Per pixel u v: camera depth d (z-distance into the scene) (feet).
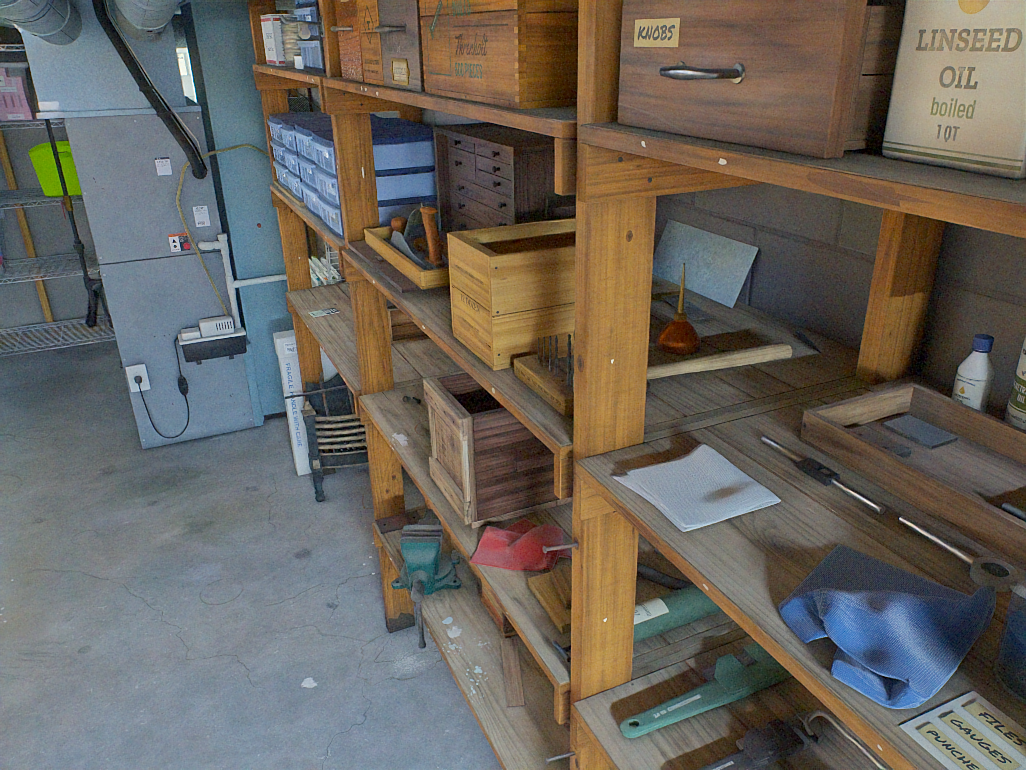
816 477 3.193
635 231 3.100
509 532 5.205
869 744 2.090
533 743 5.411
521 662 6.105
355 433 11.432
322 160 7.495
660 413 3.782
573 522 3.662
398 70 4.755
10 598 9.173
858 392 3.958
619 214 3.041
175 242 11.510
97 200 10.904
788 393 3.962
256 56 9.244
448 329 4.906
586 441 3.387
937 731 2.054
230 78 11.224
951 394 3.918
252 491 11.218
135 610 8.936
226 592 9.192
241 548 9.975
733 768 3.537
